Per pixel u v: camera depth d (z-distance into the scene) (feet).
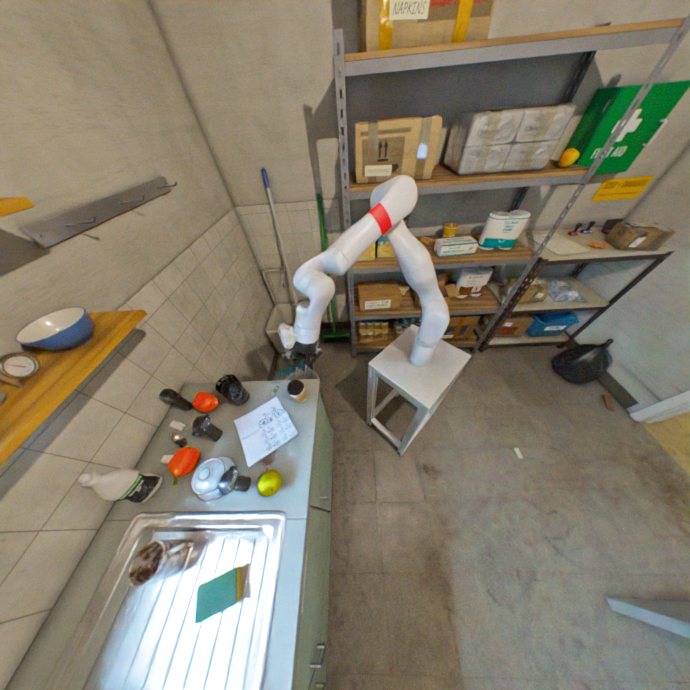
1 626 1.463
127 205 2.420
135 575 1.630
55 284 1.828
